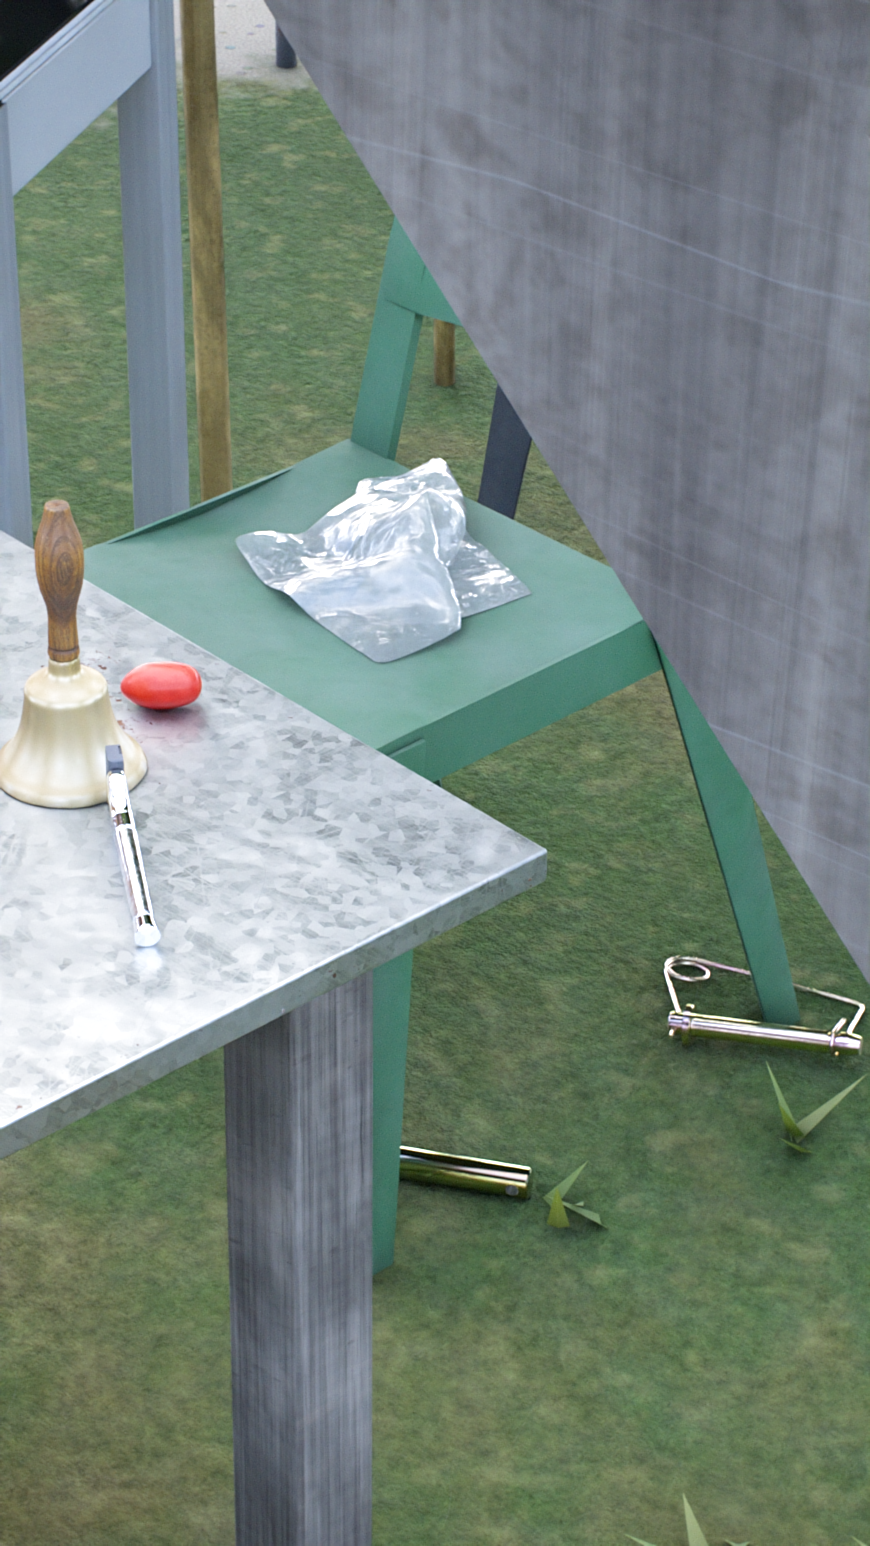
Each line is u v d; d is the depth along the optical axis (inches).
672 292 12.29
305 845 72.84
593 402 12.75
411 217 13.01
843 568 12.26
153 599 105.52
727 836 110.33
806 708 12.64
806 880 12.98
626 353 12.55
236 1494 83.58
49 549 72.16
